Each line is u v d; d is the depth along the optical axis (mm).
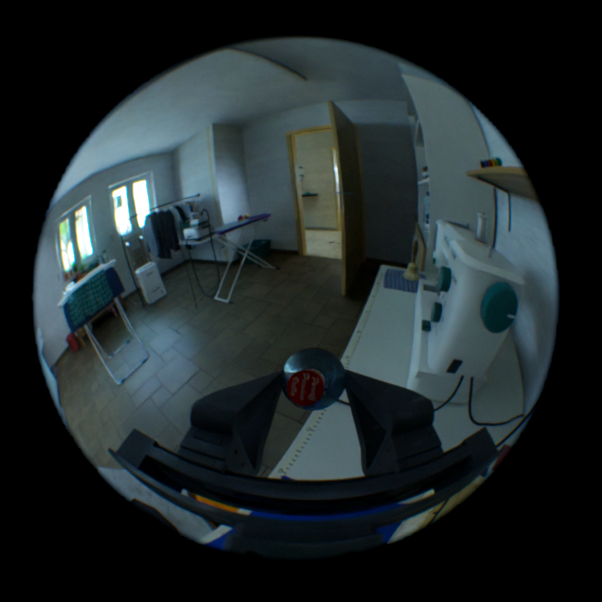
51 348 937
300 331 1732
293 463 254
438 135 461
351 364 438
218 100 1300
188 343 1697
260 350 1575
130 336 1821
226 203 2862
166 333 1847
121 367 1375
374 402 75
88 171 995
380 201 2330
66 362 1198
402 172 1957
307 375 76
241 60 525
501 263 167
